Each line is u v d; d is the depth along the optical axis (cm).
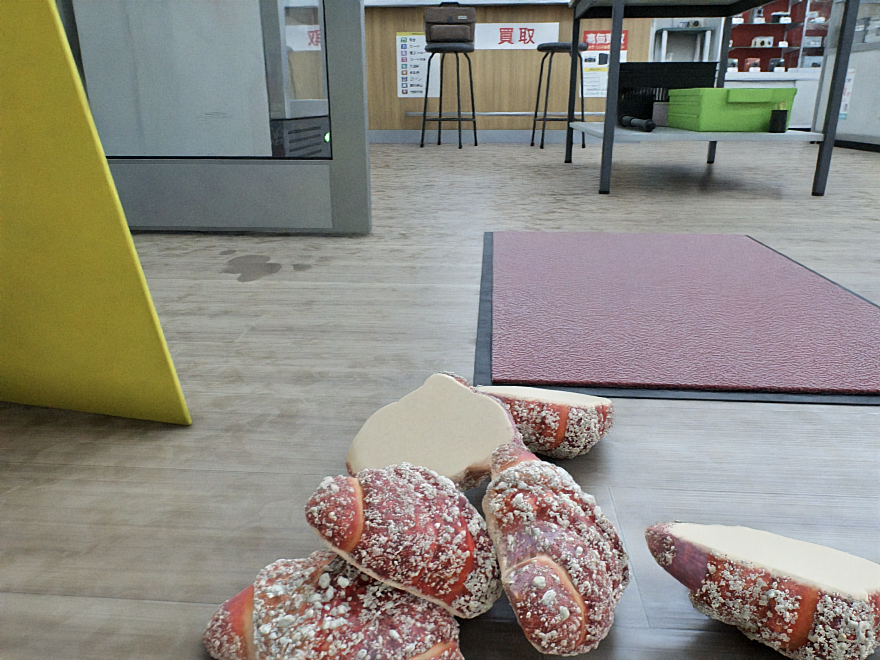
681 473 55.6
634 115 279.9
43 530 48.4
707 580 34.9
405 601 35.6
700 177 263.7
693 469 56.2
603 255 128.9
